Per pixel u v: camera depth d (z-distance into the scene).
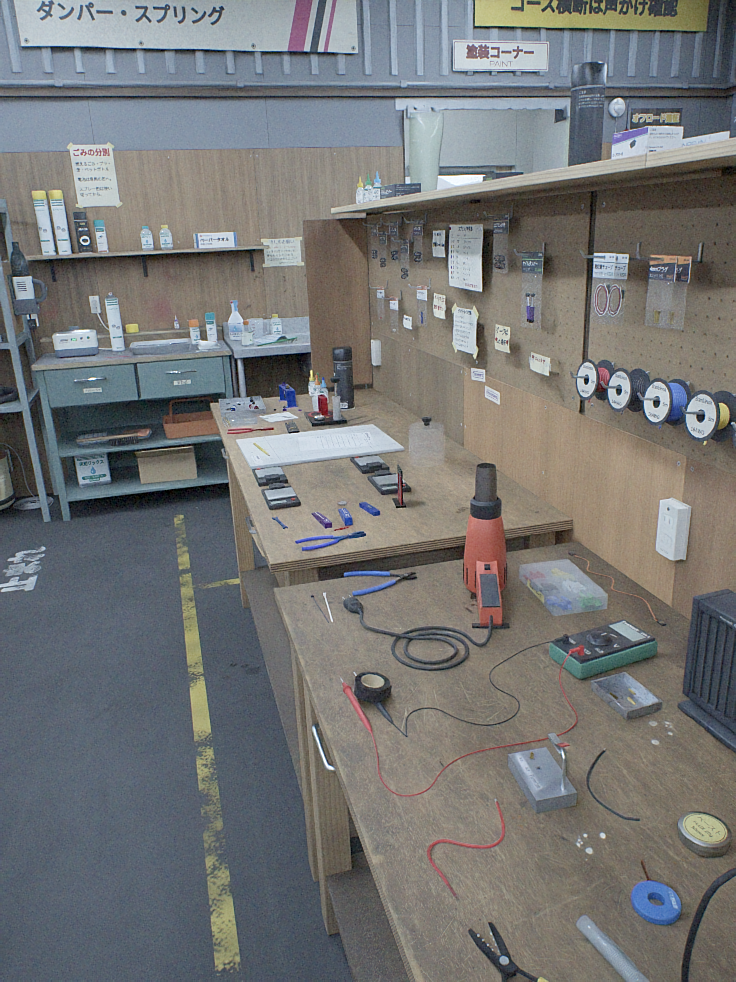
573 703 1.016
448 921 0.705
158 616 2.919
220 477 4.174
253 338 4.312
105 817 1.911
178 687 2.451
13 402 3.852
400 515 1.598
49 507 4.183
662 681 1.055
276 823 1.867
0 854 1.809
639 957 0.663
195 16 3.825
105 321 4.205
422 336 2.286
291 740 1.917
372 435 2.192
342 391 2.537
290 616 1.280
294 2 3.927
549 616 1.243
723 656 0.926
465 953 0.673
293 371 4.571
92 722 2.292
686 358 1.144
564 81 4.462
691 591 1.202
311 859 1.681
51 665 2.612
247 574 2.869
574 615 1.243
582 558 1.446
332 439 2.166
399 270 2.420
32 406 4.242
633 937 0.681
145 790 1.999
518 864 0.764
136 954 1.541
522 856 0.774
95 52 3.803
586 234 1.362
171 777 2.043
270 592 2.716
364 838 0.805
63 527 3.879
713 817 0.792
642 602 1.275
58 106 3.833
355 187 4.336
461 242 1.849
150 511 4.053
